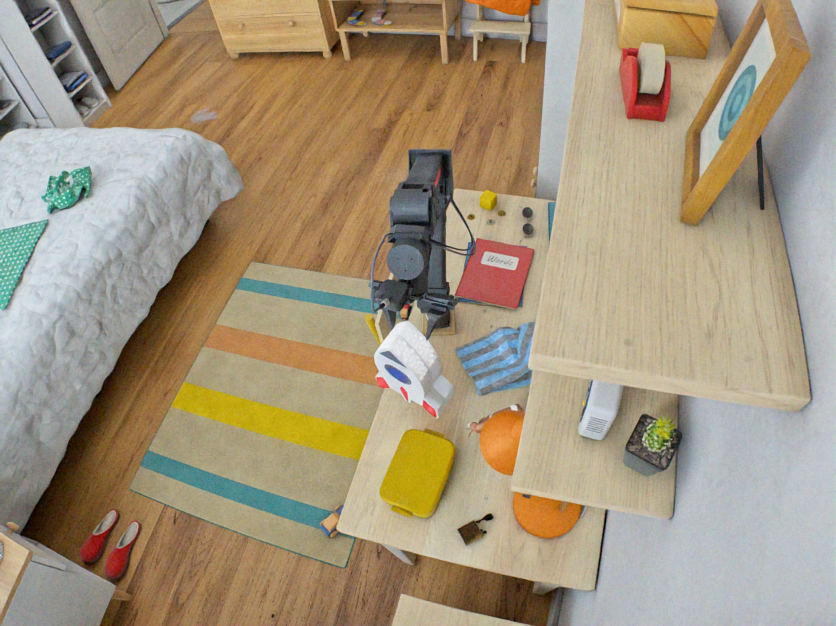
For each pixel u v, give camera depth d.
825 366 0.299
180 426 1.923
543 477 0.608
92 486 1.786
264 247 2.480
